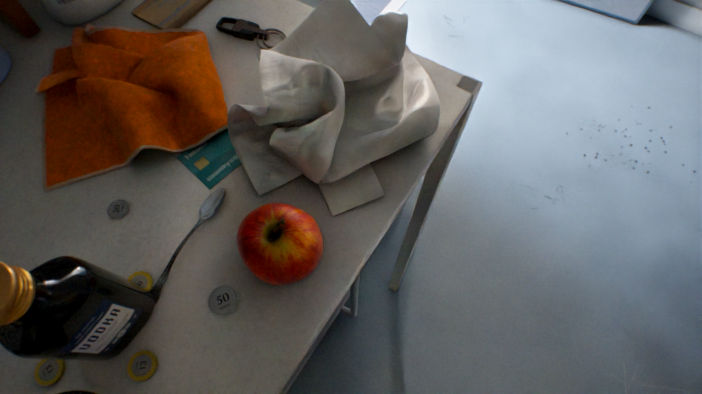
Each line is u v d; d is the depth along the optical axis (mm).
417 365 1125
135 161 396
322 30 391
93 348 274
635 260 1256
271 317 328
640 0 1644
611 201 1350
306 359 1015
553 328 1166
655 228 1304
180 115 406
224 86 439
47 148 401
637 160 1423
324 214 369
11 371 309
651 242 1282
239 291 338
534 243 1285
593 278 1232
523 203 1349
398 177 386
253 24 468
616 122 1499
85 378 307
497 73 1610
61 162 393
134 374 306
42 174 391
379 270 1250
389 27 369
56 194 380
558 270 1244
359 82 412
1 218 369
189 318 328
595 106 1533
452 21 1748
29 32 473
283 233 297
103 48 414
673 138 1465
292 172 386
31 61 460
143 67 413
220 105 411
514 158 1429
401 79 392
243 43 468
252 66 452
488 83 1587
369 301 1207
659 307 1189
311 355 1139
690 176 1392
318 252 310
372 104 386
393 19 369
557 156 1432
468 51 1666
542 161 1423
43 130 412
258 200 376
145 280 339
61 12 464
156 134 391
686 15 1680
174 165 394
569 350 1138
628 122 1499
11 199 378
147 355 312
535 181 1387
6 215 371
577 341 1149
